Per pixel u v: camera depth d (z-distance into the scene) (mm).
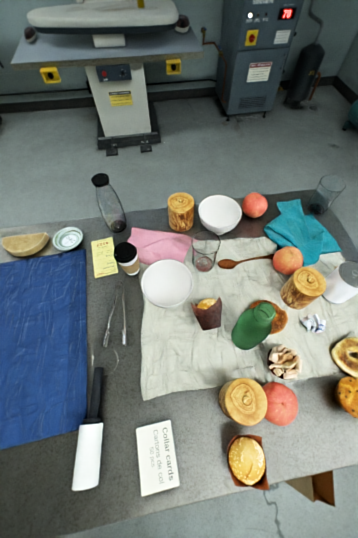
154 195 2126
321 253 760
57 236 783
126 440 522
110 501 474
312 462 505
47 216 2001
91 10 1751
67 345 619
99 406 555
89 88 2671
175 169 2305
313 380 583
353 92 2872
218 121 2731
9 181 2216
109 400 561
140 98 2191
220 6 2350
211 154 2424
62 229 791
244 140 2548
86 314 667
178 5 2294
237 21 2065
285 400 497
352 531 1068
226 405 470
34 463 503
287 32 2117
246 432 530
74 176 2253
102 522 459
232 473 456
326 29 2655
